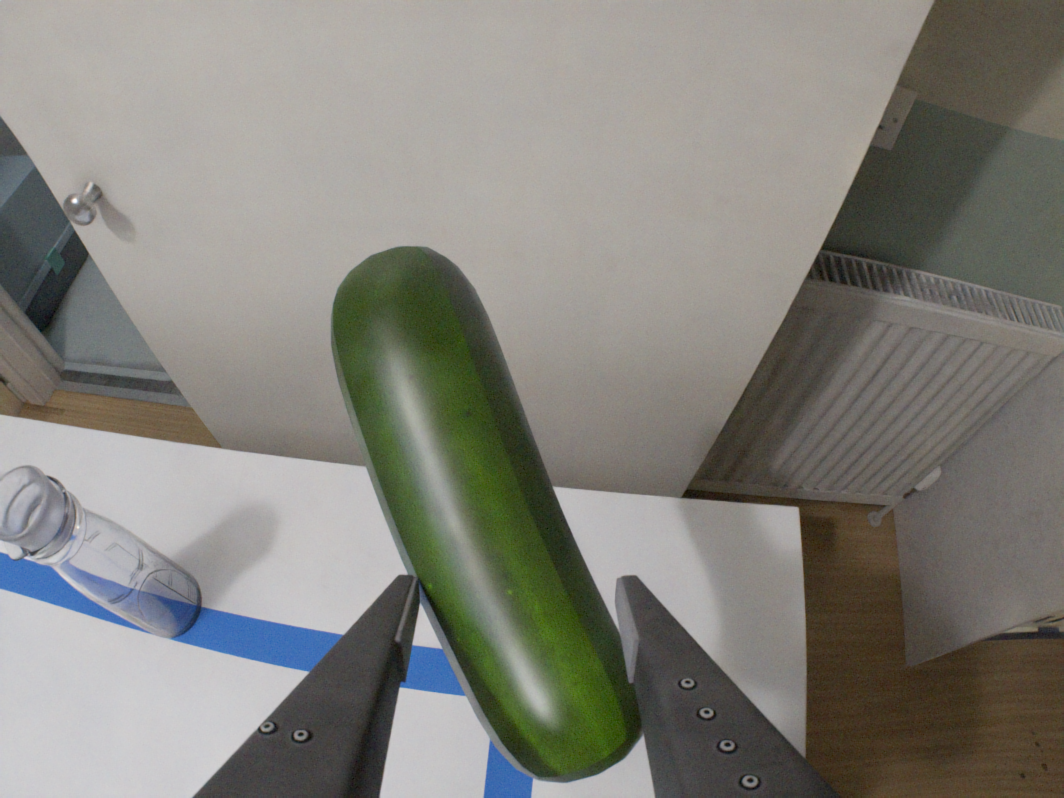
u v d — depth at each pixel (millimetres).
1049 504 828
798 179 361
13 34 299
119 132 364
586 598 145
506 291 487
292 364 605
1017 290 769
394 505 156
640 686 121
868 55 278
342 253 465
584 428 654
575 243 436
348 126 364
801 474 1139
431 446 152
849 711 1143
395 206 421
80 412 1437
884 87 292
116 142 371
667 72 313
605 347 534
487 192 404
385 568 483
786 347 834
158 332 577
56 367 1469
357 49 316
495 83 332
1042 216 649
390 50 316
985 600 959
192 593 442
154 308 543
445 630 144
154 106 347
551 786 404
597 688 130
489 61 320
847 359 838
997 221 675
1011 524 922
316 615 461
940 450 1011
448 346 160
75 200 387
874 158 644
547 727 127
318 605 465
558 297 487
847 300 730
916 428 958
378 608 135
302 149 381
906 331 761
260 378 634
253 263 481
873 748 1097
